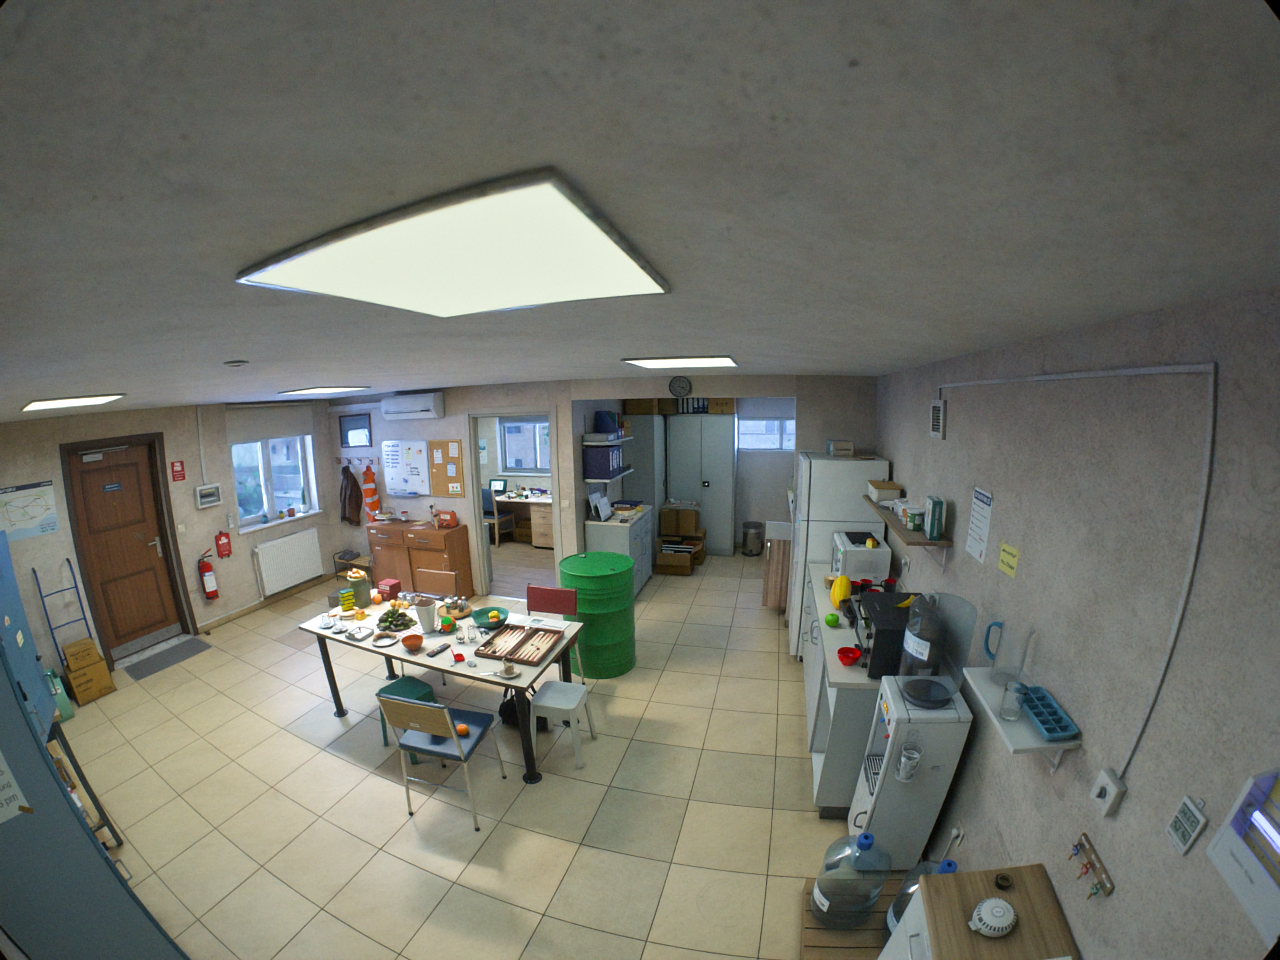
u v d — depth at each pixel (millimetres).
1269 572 381
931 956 707
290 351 1488
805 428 4110
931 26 196
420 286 841
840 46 238
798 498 3945
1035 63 196
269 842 1677
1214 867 299
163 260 468
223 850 1520
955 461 2096
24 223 224
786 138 380
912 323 1304
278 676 3274
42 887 375
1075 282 658
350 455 5584
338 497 5759
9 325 438
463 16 211
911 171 409
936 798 1545
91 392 1540
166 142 238
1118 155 260
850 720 1968
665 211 582
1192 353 583
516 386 4794
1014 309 954
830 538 3526
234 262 558
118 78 144
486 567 5311
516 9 211
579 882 1772
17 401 1208
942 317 1167
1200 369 557
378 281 769
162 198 319
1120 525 858
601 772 2568
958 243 598
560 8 215
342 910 1414
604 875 1818
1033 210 430
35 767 508
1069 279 650
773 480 6805
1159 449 714
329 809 2023
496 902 1621
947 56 221
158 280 532
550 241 655
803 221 595
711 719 3072
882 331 1500
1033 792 1022
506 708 2977
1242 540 456
